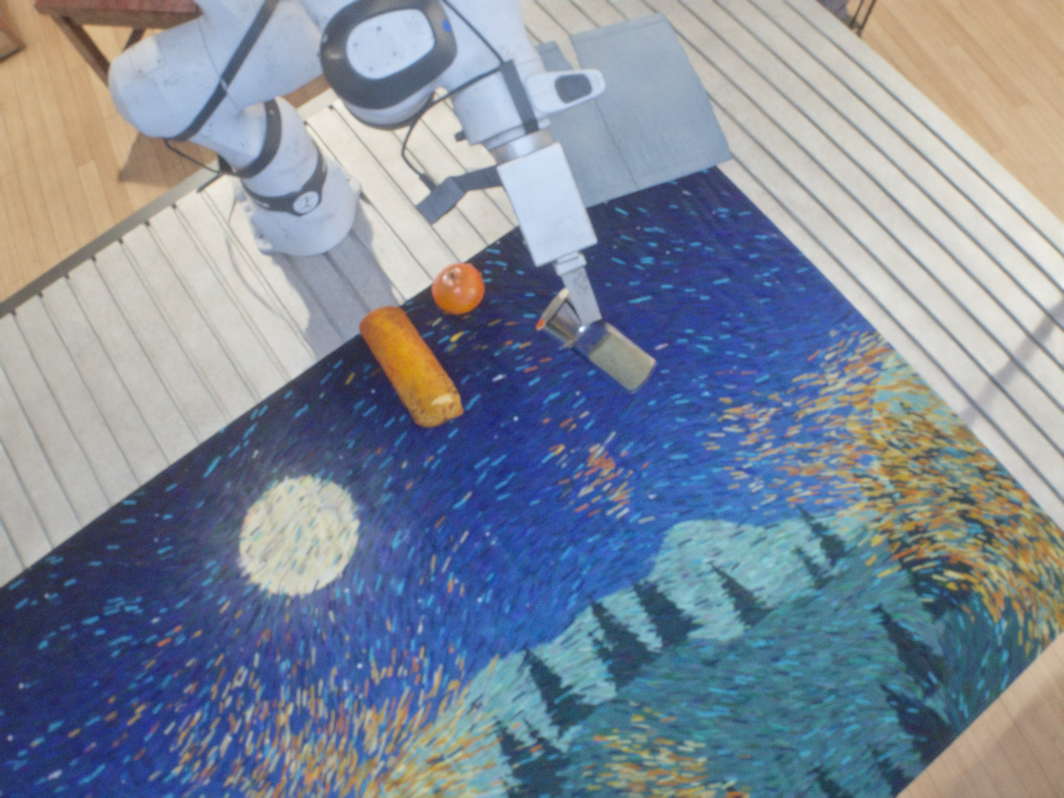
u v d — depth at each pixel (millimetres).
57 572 991
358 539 998
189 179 1190
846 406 1040
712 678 933
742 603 961
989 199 1142
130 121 813
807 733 909
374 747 916
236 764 911
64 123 2099
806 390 1049
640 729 916
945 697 916
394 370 1009
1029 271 1102
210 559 994
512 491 1014
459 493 1015
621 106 1205
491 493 1014
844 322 1080
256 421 1054
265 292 1118
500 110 629
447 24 601
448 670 943
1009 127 2018
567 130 1191
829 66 1229
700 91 1210
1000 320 1077
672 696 927
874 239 1123
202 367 1082
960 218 1132
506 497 1012
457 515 1006
